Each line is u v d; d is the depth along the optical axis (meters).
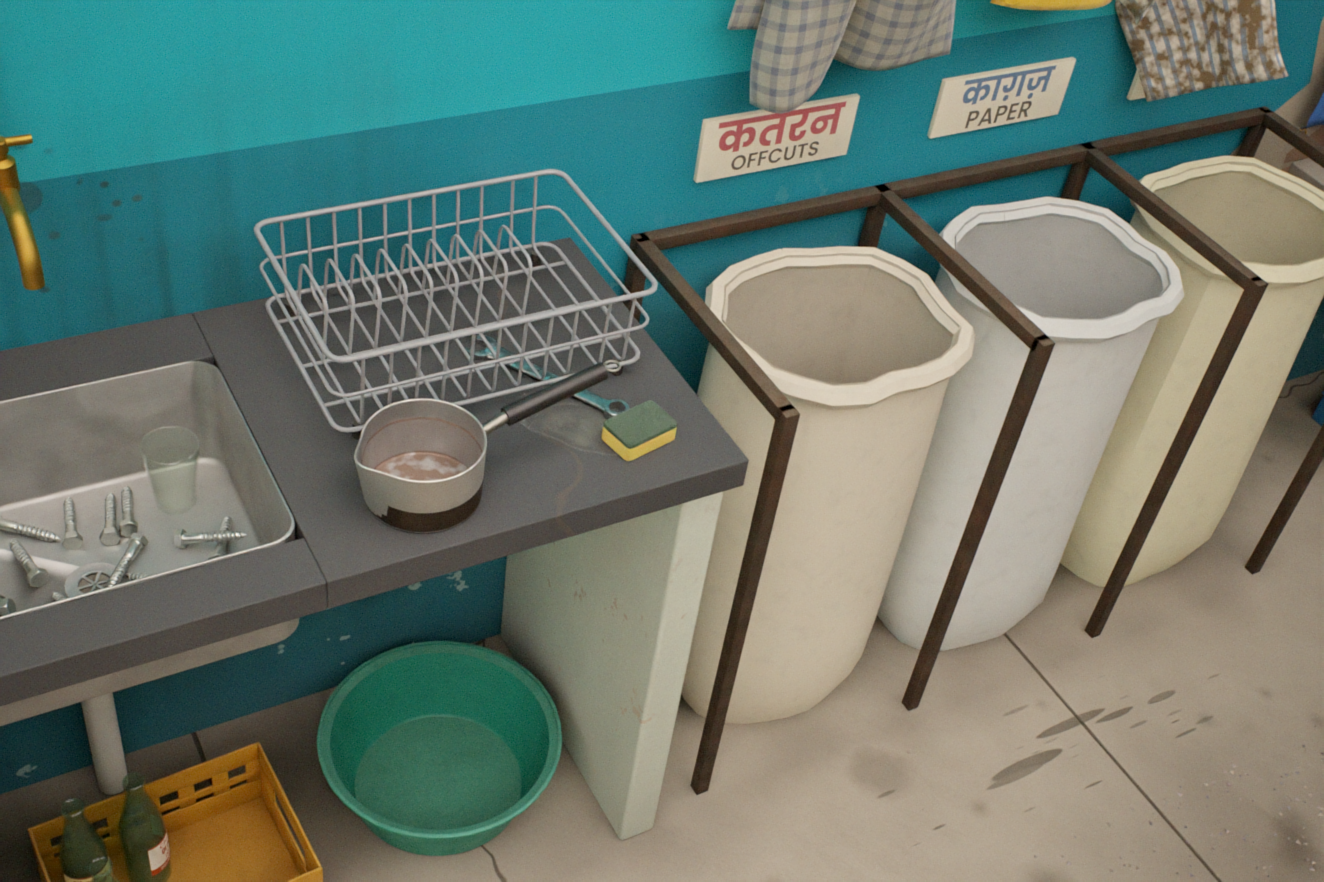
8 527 1.628
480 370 1.692
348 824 2.122
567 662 2.169
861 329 2.179
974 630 2.464
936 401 2.008
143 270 1.663
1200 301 2.256
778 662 2.211
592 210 1.769
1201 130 2.426
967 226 2.196
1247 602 2.698
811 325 2.165
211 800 2.068
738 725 2.342
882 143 2.120
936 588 2.373
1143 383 2.389
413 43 1.648
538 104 1.783
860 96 2.039
